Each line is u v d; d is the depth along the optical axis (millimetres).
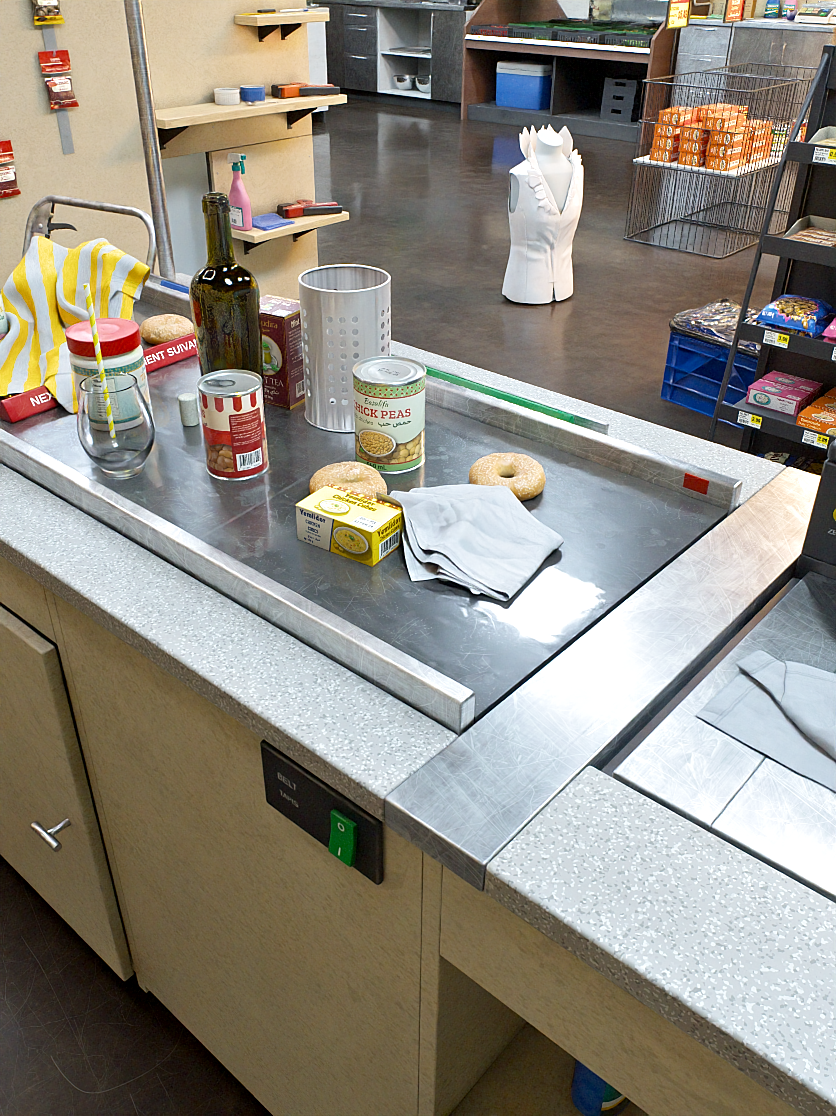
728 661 862
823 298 2494
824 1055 556
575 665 853
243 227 3629
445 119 8957
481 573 959
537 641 882
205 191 3769
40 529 1042
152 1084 1400
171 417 1288
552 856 675
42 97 2941
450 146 7787
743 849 689
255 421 1114
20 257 3070
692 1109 647
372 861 785
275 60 3617
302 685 828
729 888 653
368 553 980
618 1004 655
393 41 9648
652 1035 643
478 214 5861
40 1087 1396
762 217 5849
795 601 941
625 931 624
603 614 922
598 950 620
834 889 655
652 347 3960
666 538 1036
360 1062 988
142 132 1634
